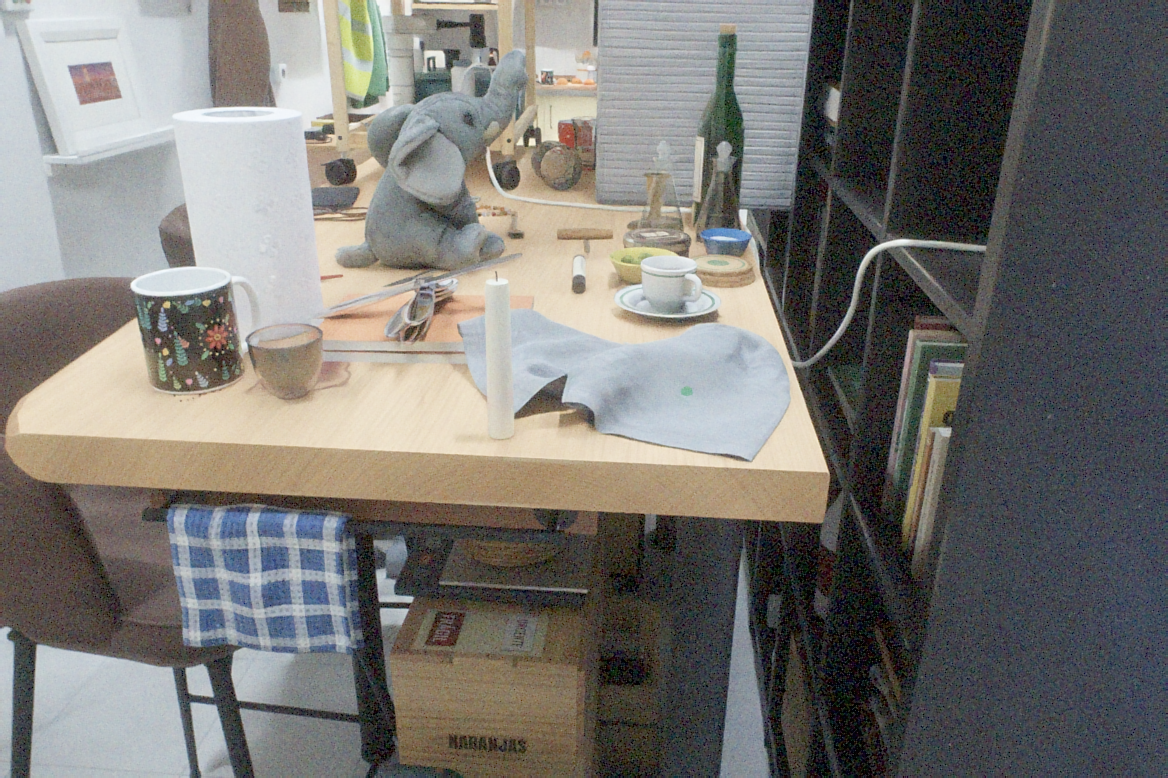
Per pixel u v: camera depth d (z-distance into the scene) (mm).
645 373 786
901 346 1074
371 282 1123
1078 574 777
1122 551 765
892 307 1056
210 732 1819
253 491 727
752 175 1536
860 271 1010
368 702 1690
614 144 1533
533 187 1716
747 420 759
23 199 2210
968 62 945
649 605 1901
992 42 936
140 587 1025
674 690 864
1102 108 628
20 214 2202
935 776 879
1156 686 817
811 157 1556
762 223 2399
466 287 1109
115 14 2545
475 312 944
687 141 1522
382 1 4917
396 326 864
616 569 2232
